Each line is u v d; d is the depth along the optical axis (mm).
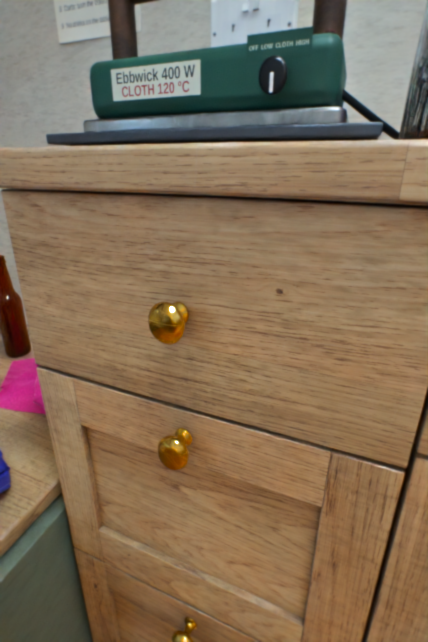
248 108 269
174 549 432
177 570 432
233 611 415
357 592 328
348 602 337
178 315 271
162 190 254
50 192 313
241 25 542
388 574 307
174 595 453
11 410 661
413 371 241
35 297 367
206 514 387
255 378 294
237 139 255
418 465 263
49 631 507
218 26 555
